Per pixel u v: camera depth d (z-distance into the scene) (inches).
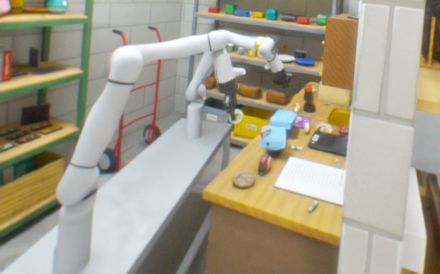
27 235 64.90
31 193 66.90
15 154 62.27
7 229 61.95
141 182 52.49
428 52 33.70
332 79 55.64
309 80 114.94
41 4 79.09
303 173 47.21
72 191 34.18
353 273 21.87
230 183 43.46
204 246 66.11
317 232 36.37
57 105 85.30
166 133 70.34
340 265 22.13
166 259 62.19
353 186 21.91
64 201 34.03
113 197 48.30
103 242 39.95
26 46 76.59
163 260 61.90
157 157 60.40
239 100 105.65
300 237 37.46
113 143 104.02
